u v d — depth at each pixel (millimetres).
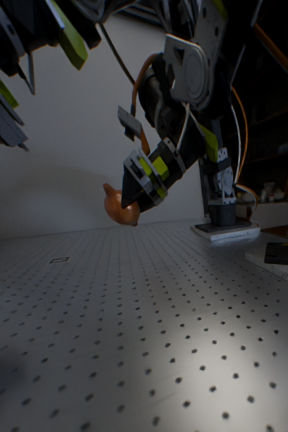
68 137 561
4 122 219
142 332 191
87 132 574
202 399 128
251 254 349
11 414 123
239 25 201
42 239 607
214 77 225
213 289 267
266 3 1800
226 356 160
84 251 464
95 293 268
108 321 209
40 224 649
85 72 506
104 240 564
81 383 142
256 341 174
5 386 142
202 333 186
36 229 652
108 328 198
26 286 297
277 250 334
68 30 208
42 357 166
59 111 524
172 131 291
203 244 486
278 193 1483
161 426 114
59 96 509
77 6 202
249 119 2840
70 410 124
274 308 220
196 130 288
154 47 540
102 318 215
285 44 1795
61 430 114
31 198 600
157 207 807
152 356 163
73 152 585
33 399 132
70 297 260
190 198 854
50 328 201
